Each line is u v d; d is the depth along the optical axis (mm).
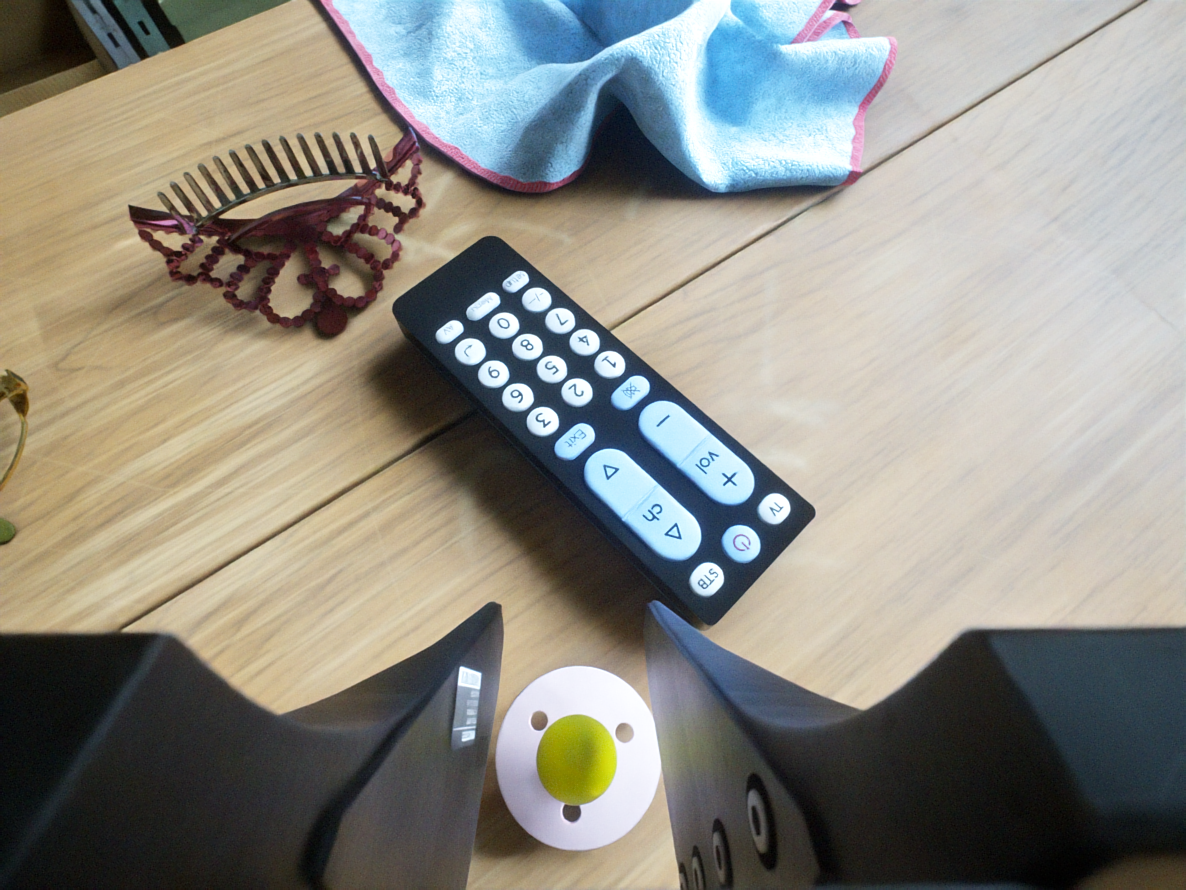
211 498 210
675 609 194
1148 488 209
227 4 1088
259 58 301
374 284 241
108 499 211
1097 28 308
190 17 1074
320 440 219
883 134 277
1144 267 246
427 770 79
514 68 292
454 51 285
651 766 164
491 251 227
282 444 218
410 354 233
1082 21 307
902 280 245
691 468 191
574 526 205
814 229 255
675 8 251
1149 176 265
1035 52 298
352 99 289
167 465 215
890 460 214
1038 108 283
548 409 200
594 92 234
